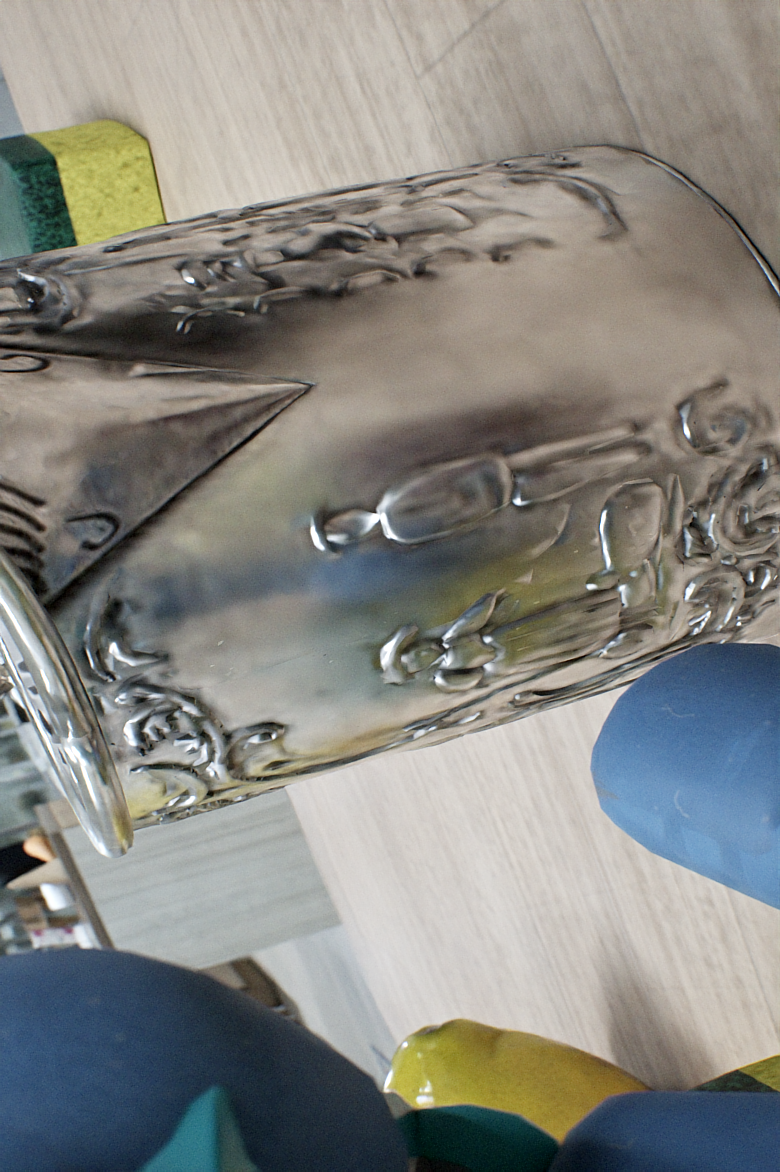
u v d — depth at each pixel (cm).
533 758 23.4
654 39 12.7
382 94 18.6
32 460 10.3
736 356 12.3
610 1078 21.9
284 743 12.3
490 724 14.0
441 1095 21.3
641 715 9.4
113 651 11.1
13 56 40.6
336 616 11.7
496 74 15.7
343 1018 726.1
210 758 12.1
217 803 13.0
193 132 27.0
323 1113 5.4
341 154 20.7
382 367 11.6
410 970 39.1
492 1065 21.5
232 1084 5.0
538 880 25.7
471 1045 21.8
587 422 12.0
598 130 14.3
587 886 23.4
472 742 26.0
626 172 13.3
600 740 9.8
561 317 12.1
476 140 16.8
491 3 15.1
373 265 12.1
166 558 11.1
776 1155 6.1
